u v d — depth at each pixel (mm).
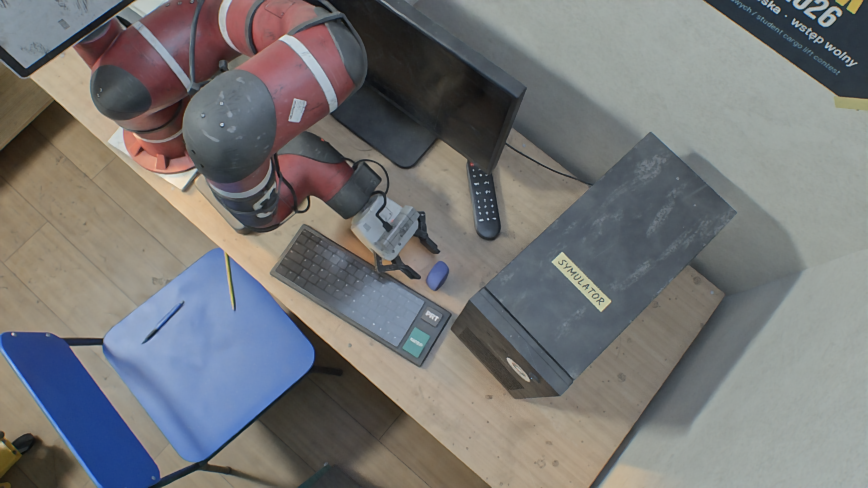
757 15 753
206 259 1564
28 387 1119
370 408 1912
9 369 1898
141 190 2069
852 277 908
